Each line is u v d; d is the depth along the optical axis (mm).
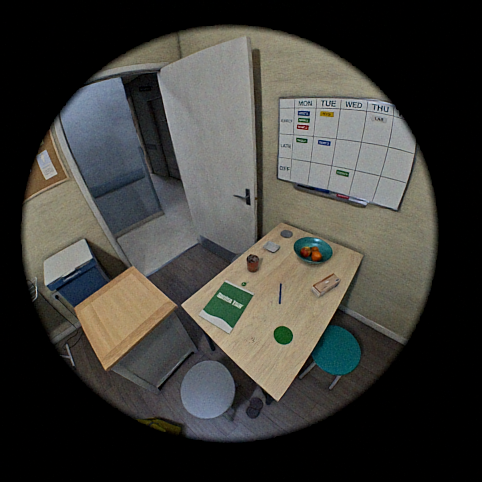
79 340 1617
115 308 1077
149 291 1167
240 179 1494
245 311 1002
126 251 2731
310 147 1154
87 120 2111
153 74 3447
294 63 946
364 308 1451
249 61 953
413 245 964
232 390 918
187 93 1378
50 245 1336
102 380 1312
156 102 4071
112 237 1714
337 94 891
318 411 1045
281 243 1421
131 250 2738
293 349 813
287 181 1407
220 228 2085
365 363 1245
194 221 2543
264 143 1399
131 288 1199
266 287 1114
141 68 1308
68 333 1660
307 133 1120
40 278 1332
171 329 1156
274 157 1401
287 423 1019
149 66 1342
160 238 2912
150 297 1128
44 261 1297
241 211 1689
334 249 1306
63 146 1163
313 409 1066
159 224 3262
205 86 1234
